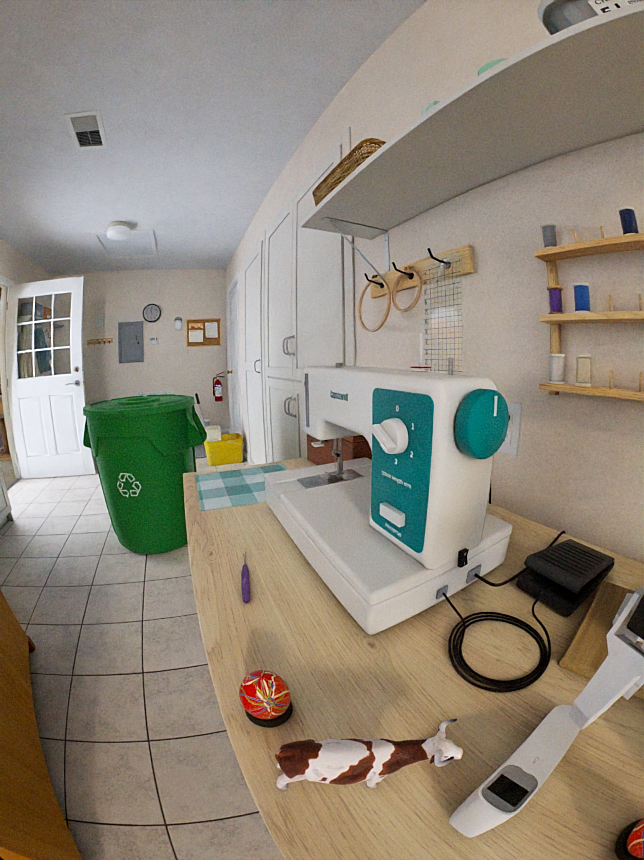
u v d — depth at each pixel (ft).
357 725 0.594
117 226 6.922
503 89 0.881
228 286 12.977
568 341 1.561
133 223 7.336
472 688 0.679
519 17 0.917
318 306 4.559
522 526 1.675
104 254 9.017
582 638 0.705
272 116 4.013
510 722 0.511
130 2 0.945
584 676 0.576
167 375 13.024
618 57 0.385
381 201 2.332
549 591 0.985
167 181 5.603
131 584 3.915
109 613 3.149
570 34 0.403
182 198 6.573
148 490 4.727
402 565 1.075
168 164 4.936
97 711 1.569
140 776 1.023
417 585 1.015
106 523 5.662
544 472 1.762
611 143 0.955
